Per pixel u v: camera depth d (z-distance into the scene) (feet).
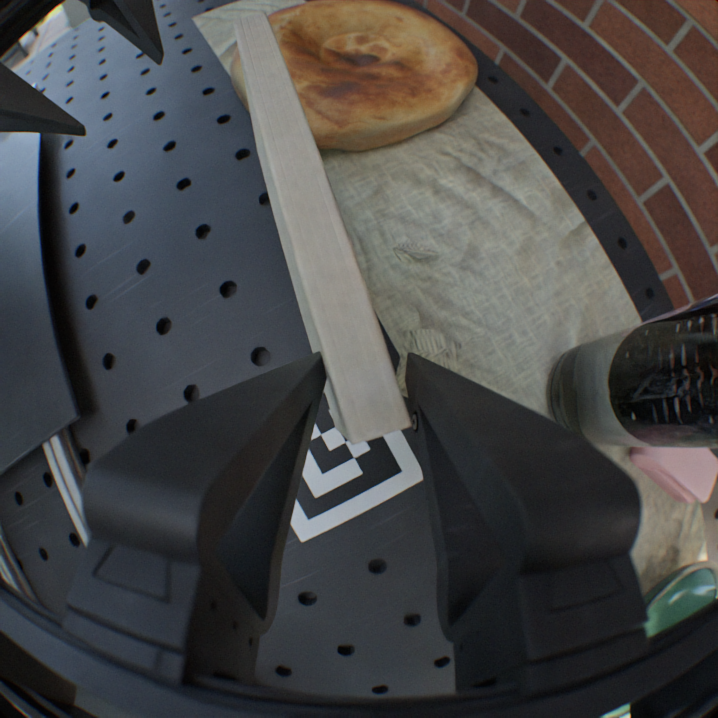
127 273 0.795
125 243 0.807
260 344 0.786
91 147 0.855
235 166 0.854
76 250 0.802
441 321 0.811
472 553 0.230
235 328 0.788
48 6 0.196
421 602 0.712
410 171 0.871
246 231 0.825
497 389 0.794
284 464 0.281
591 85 1.053
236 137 0.870
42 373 0.659
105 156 0.850
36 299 0.685
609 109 1.057
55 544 0.668
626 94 0.924
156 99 0.892
